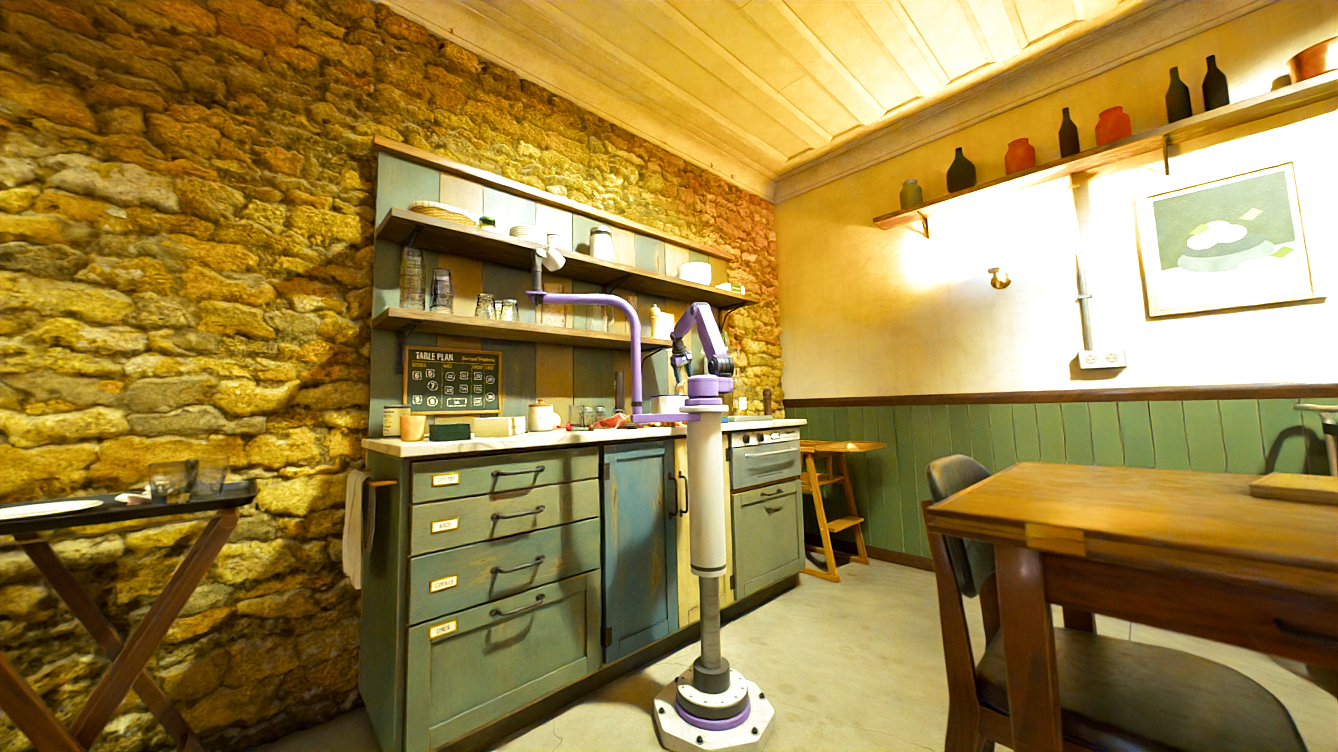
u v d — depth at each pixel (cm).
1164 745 66.3
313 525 145.8
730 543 202.0
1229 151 187.6
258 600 135.6
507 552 133.8
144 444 123.5
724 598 196.3
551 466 145.8
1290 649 51.7
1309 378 171.0
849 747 129.0
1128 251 208.1
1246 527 57.9
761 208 343.0
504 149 201.2
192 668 126.0
